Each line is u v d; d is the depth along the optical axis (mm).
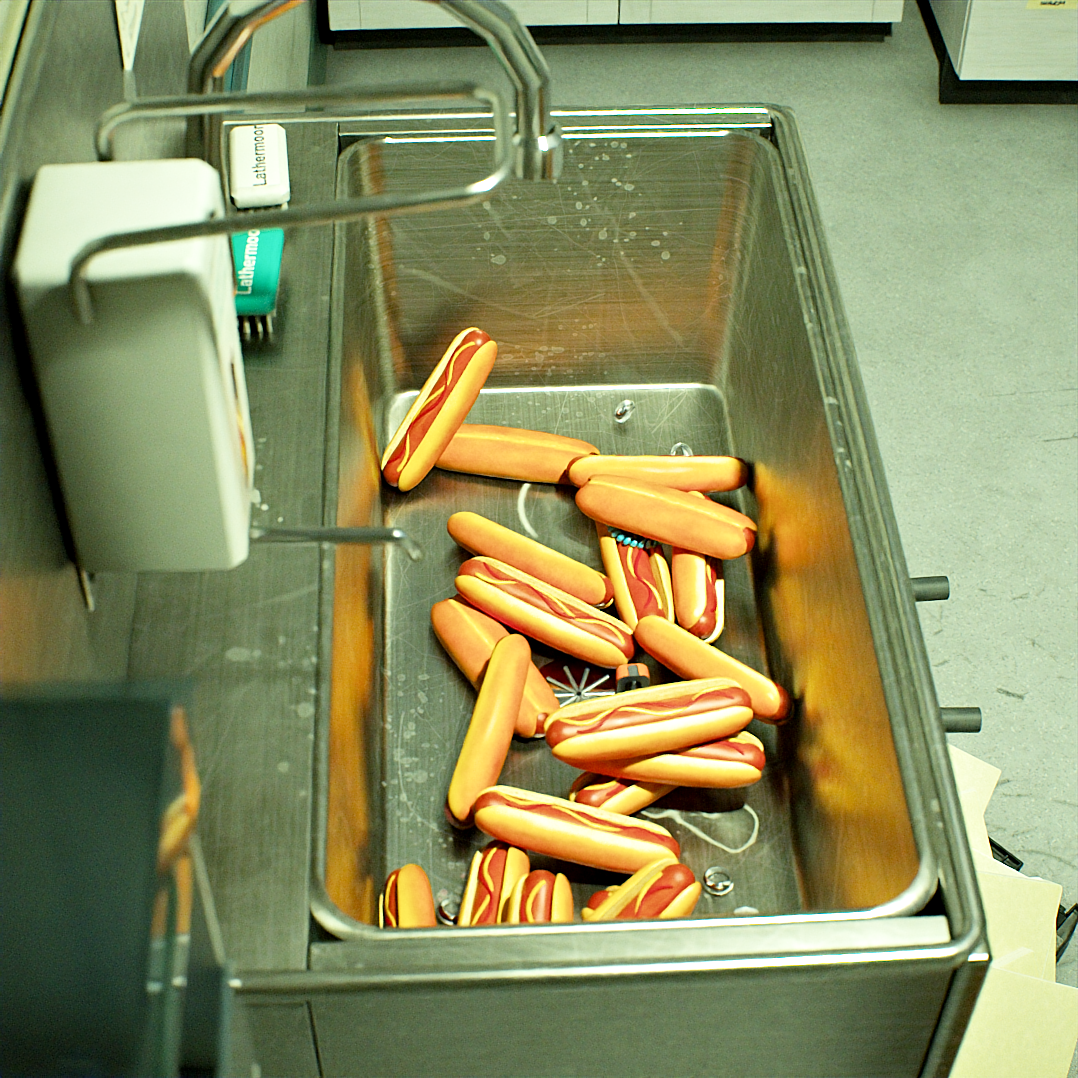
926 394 2722
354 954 1040
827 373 1362
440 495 1638
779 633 1482
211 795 1111
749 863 1390
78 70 1057
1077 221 3001
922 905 1068
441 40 3299
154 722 587
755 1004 1056
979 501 2580
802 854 1388
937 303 2858
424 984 1027
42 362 903
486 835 1405
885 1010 1070
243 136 1491
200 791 1113
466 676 1491
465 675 1492
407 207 848
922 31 3368
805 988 1047
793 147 1539
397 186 1577
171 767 575
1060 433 2672
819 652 1344
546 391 1725
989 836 2214
